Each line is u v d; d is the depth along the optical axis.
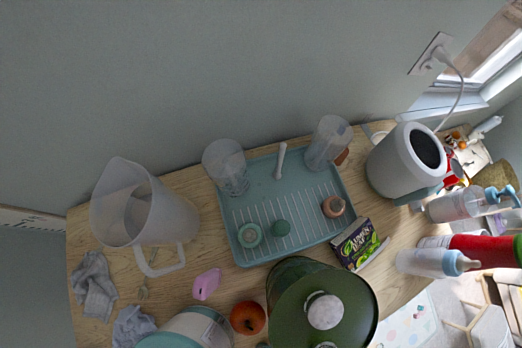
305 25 0.162
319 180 0.350
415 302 0.965
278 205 0.328
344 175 0.364
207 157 0.378
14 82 0.075
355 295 0.140
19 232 0.283
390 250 0.306
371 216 0.332
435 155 0.252
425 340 0.831
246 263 0.286
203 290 0.191
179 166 0.369
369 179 0.349
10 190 0.166
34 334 0.218
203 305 0.259
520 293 0.579
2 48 0.052
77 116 0.149
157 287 0.262
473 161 0.758
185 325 0.176
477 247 0.167
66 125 0.149
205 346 0.152
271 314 0.129
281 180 0.347
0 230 0.229
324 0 0.134
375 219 0.330
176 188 0.337
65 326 0.315
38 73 0.084
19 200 0.198
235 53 0.177
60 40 0.077
